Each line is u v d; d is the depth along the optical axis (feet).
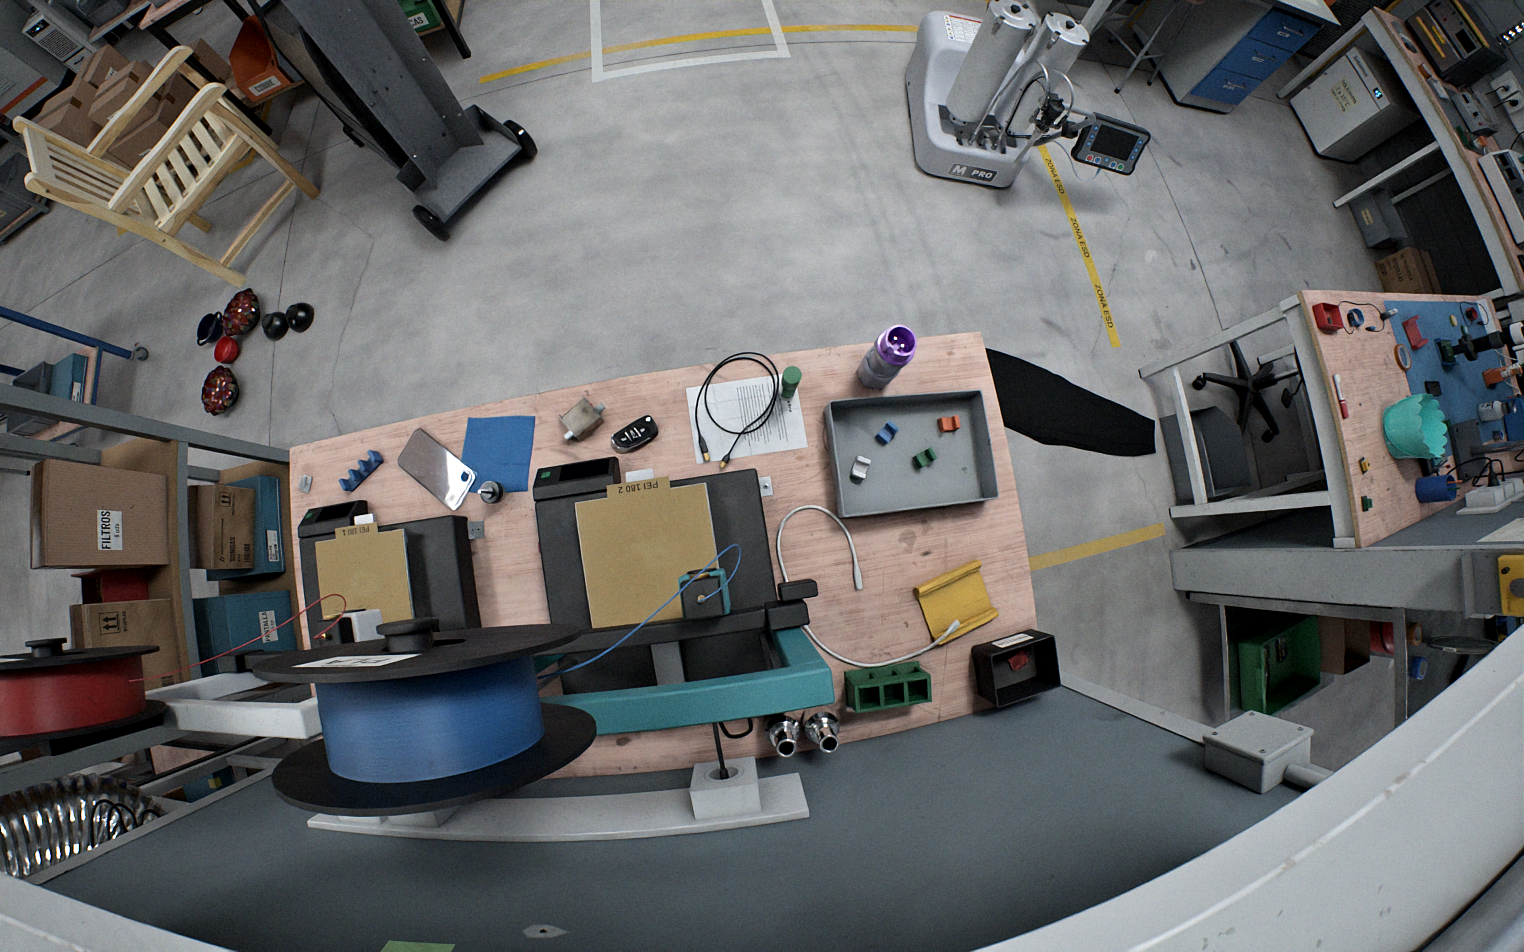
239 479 4.267
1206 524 5.420
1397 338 3.096
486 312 5.707
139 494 2.545
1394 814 0.224
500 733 0.786
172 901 1.042
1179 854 1.014
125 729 1.000
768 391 2.720
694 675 2.351
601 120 6.058
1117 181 6.034
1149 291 5.810
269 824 1.746
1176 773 1.392
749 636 2.375
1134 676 5.193
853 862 1.475
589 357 5.634
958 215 5.891
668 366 5.621
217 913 1.052
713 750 2.497
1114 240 5.898
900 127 6.062
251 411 5.566
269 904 1.171
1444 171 4.556
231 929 0.996
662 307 5.707
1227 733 1.301
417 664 0.654
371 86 3.951
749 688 1.204
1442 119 3.736
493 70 6.223
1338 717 5.028
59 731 0.713
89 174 3.529
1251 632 4.603
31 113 6.629
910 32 6.333
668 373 2.735
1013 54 3.997
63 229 6.128
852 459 2.673
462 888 1.450
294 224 5.924
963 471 2.667
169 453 2.843
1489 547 1.755
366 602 2.270
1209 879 0.250
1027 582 2.604
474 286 5.751
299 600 2.567
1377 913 0.211
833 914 1.228
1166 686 5.169
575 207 5.879
